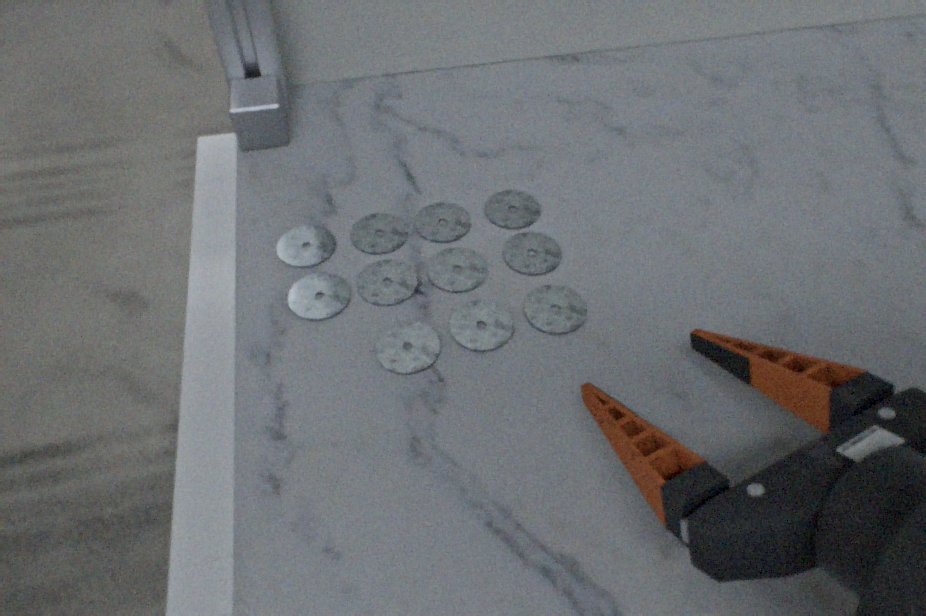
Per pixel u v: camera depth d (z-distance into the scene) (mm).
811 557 250
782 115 559
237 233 477
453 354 413
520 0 570
